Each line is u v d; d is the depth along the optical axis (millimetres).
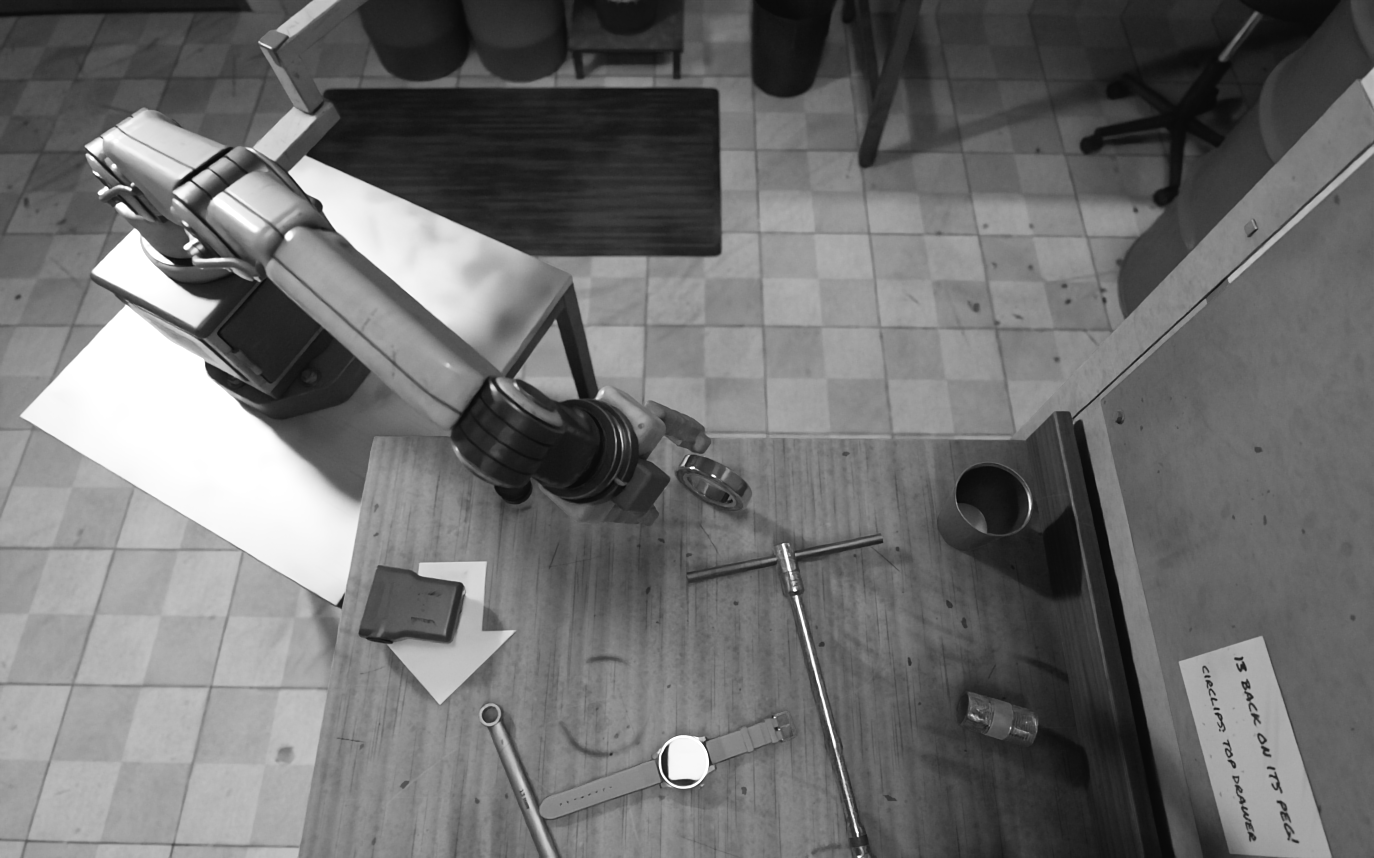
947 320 1909
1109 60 2280
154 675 1569
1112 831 617
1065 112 2194
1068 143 2146
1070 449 710
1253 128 1484
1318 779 424
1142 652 627
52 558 1669
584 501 476
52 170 2117
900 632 713
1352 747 402
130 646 1593
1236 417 493
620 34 2159
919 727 680
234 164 441
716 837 645
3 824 1457
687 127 2162
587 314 1918
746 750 668
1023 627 714
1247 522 482
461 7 2354
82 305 1936
